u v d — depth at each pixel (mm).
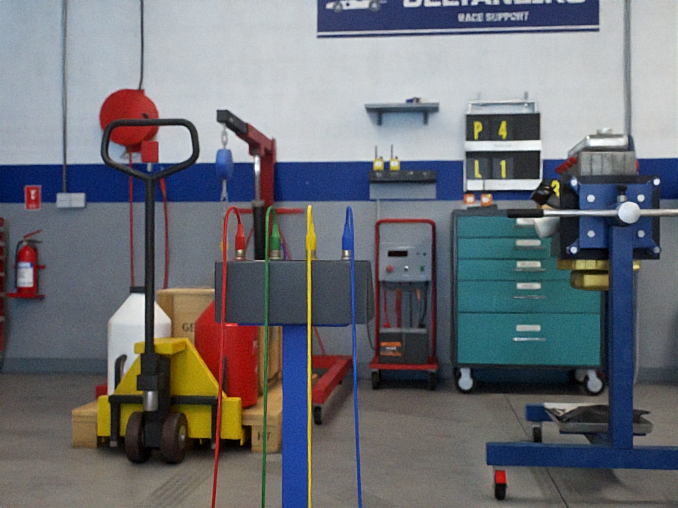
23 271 5487
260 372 3861
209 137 5515
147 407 3059
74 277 5599
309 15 5455
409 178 5265
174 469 3047
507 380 5312
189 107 5529
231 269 1601
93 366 5577
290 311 1590
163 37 5549
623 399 2632
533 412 3415
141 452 3114
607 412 3094
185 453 3195
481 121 5318
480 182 5303
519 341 4726
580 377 5131
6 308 5644
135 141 5390
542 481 2889
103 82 5587
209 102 5516
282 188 5466
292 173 5460
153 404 3062
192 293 3882
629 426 2630
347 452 3323
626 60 5257
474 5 5348
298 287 1588
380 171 5283
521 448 2662
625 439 2631
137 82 5565
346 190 5425
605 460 2636
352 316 1549
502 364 4735
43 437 3595
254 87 5488
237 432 3250
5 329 5644
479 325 4748
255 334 3488
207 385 3262
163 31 5549
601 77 5272
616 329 2635
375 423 3919
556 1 5298
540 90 5308
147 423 3116
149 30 5559
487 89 5340
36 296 5484
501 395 4746
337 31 5433
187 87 5531
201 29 5524
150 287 3054
